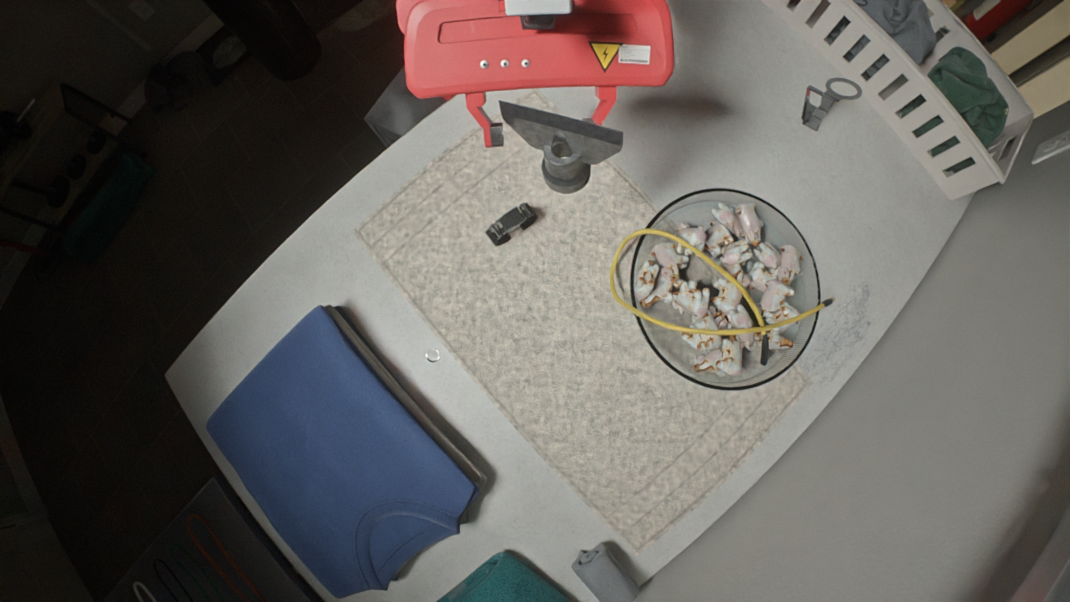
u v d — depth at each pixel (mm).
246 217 1412
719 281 527
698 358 543
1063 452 200
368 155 1441
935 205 602
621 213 587
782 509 463
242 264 1390
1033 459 223
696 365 543
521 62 276
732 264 524
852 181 604
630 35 267
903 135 607
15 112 937
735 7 643
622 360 563
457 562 531
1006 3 1036
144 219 1412
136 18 1151
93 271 1382
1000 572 184
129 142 1461
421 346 567
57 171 1289
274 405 501
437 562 530
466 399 559
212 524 528
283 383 504
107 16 1029
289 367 504
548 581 529
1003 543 198
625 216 587
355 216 589
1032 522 188
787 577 361
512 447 552
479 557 532
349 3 1529
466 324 567
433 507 489
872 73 594
